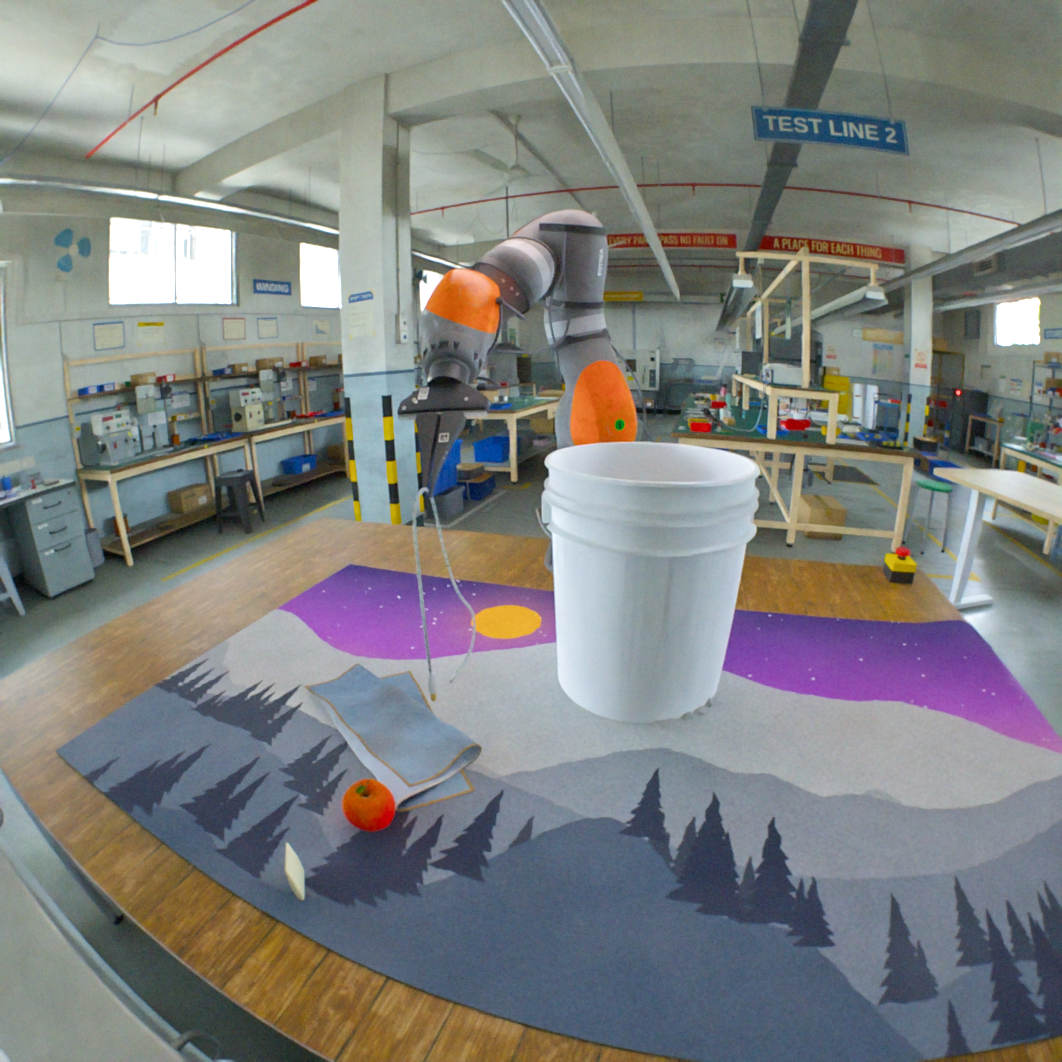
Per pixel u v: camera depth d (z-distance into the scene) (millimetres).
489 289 803
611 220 6792
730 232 6760
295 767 604
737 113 3099
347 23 1956
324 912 398
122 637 900
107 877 373
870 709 655
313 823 514
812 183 4321
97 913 798
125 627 943
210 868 424
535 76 2367
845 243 6159
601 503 618
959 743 536
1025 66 1266
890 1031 219
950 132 2406
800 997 280
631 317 11373
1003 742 507
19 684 678
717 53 1992
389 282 3142
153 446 3578
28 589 2697
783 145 2762
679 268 10342
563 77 1839
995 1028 175
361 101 2710
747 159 4019
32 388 2709
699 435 3298
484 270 889
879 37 1600
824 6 1215
